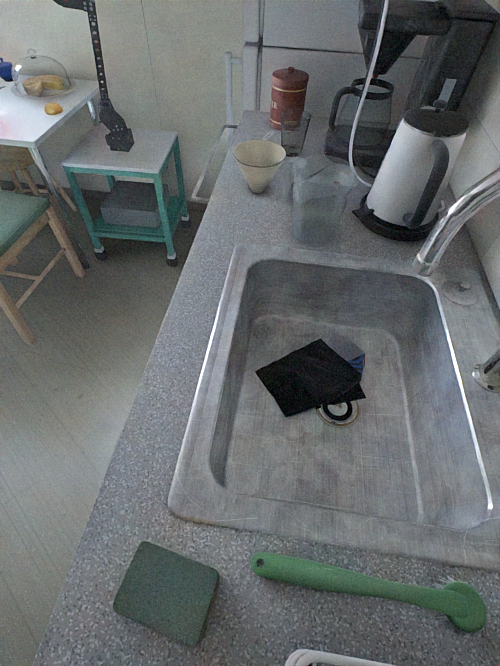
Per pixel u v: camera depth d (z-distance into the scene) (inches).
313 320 33.36
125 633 14.33
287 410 27.64
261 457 25.48
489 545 16.55
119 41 66.92
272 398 28.41
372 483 24.59
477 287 27.26
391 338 32.48
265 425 26.98
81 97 66.21
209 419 20.00
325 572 15.07
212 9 61.35
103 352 65.30
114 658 13.86
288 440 26.31
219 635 14.37
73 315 70.54
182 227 89.28
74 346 65.94
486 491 18.16
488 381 21.45
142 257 81.84
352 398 28.48
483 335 24.36
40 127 57.99
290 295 31.48
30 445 54.36
